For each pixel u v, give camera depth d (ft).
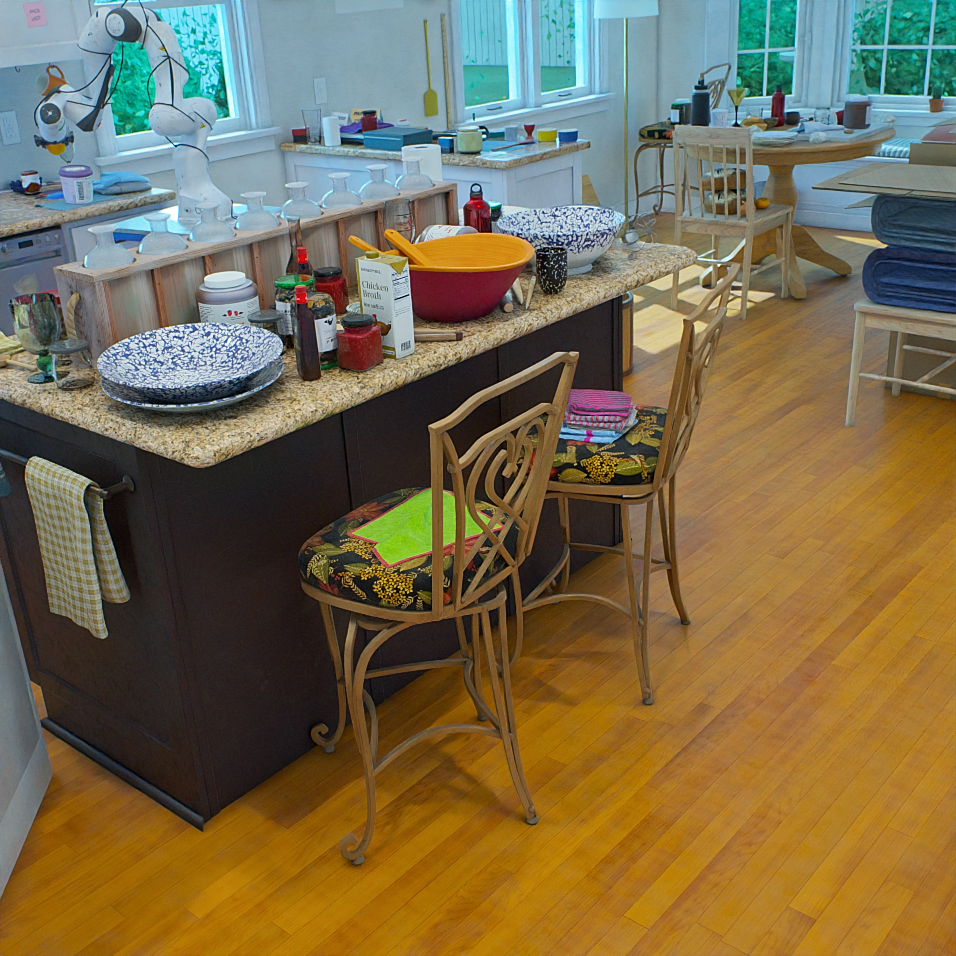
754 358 16.523
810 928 6.944
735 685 9.260
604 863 7.529
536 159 15.542
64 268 7.629
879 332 17.305
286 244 8.581
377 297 7.490
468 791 8.252
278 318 7.664
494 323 8.223
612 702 9.138
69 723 9.014
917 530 11.501
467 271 7.851
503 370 9.513
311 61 17.876
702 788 8.149
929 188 12.459
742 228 17.851
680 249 9.944
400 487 8.889
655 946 6.881
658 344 17.340
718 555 11.247
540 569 10.626
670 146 23.800
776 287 19.855
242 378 6.708
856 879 7.285
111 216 13.633
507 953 6.892
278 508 7.971
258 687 8.212
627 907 7.173
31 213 13.163
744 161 18.185
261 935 7.122
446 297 8.058
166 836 7.988
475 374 9.273
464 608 7.273
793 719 8.816
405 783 8.369
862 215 23.255
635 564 11.170
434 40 19.769
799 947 6.817
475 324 8.226
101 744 8.757
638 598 9.176
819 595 10.461
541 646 9.933
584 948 6.895
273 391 7.144
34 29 13.414
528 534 7.612
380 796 8.253
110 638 8.096
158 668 7.729
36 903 7.471
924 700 8.947
